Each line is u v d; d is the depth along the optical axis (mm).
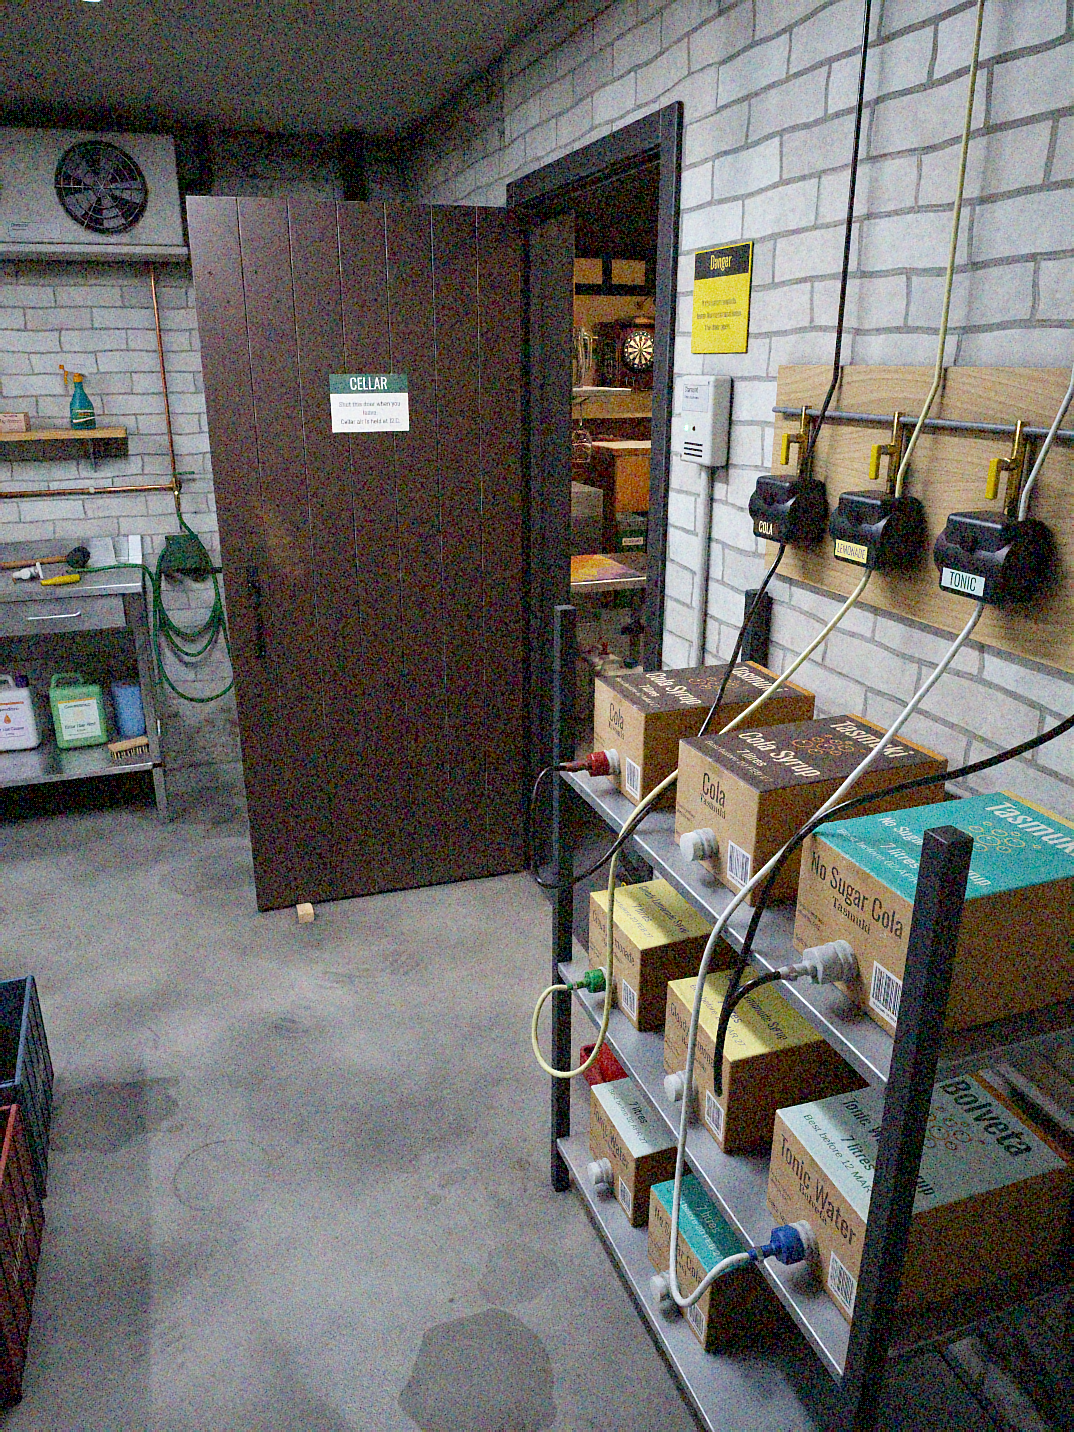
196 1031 2553
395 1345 1728
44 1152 2088
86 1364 1690
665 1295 1608
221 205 2471
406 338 2703
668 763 1537
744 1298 1555
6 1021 2288
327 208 2545
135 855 3467
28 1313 1759
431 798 3156
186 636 4014
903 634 1469
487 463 2877
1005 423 1220
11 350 3543
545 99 2468
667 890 1802
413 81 2963
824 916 1115
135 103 3174
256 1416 1607
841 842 1096
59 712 3676
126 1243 1930
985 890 994
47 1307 1794
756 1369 1536
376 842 3146
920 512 1378
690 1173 1802
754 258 1712
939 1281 1168
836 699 1640
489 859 3289
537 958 2865
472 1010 2636
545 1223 1979
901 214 1370
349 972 2801
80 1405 1621
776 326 1676
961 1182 1154
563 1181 2051
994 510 1253
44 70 2793
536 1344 1730
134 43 2571
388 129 3582
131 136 3213
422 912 3106
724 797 1300
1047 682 1231
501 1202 2029
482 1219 1988
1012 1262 1205
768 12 1591
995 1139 1218
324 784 3033
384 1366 1691
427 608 2958
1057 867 1038
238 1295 1822
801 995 1100
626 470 6948
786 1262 1195
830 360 1553
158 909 3124
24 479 3684
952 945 893
